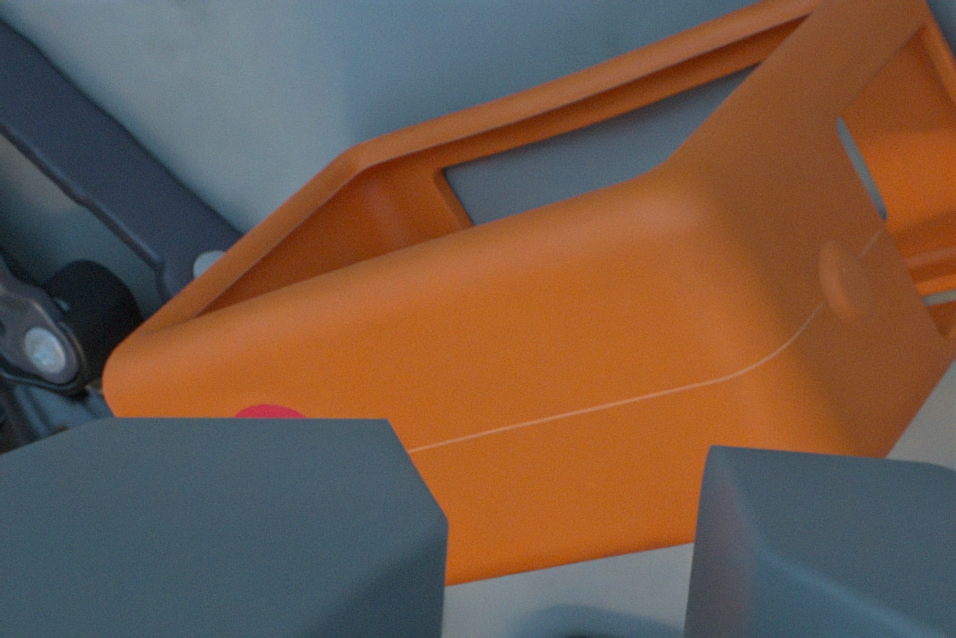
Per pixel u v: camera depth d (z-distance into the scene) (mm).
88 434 112
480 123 237
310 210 246
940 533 102
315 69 255
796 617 94
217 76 263
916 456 246
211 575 86
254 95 262
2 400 289
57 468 104
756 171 186
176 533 93
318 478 104
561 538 208
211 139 269
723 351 186
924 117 217
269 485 102
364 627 87
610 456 199
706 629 116
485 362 200
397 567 90
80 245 292
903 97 217
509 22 238
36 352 278
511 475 207
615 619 284
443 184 254
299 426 116
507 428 203
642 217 183
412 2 243
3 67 270
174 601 83
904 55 214
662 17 228
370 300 204
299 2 250
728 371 187
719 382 188
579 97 228
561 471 203
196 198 275
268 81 260
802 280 189
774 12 214
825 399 189
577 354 194
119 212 269
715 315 185
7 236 298
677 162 184
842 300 191
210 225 273
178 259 269
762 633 97
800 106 192
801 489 109
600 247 186
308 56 255
